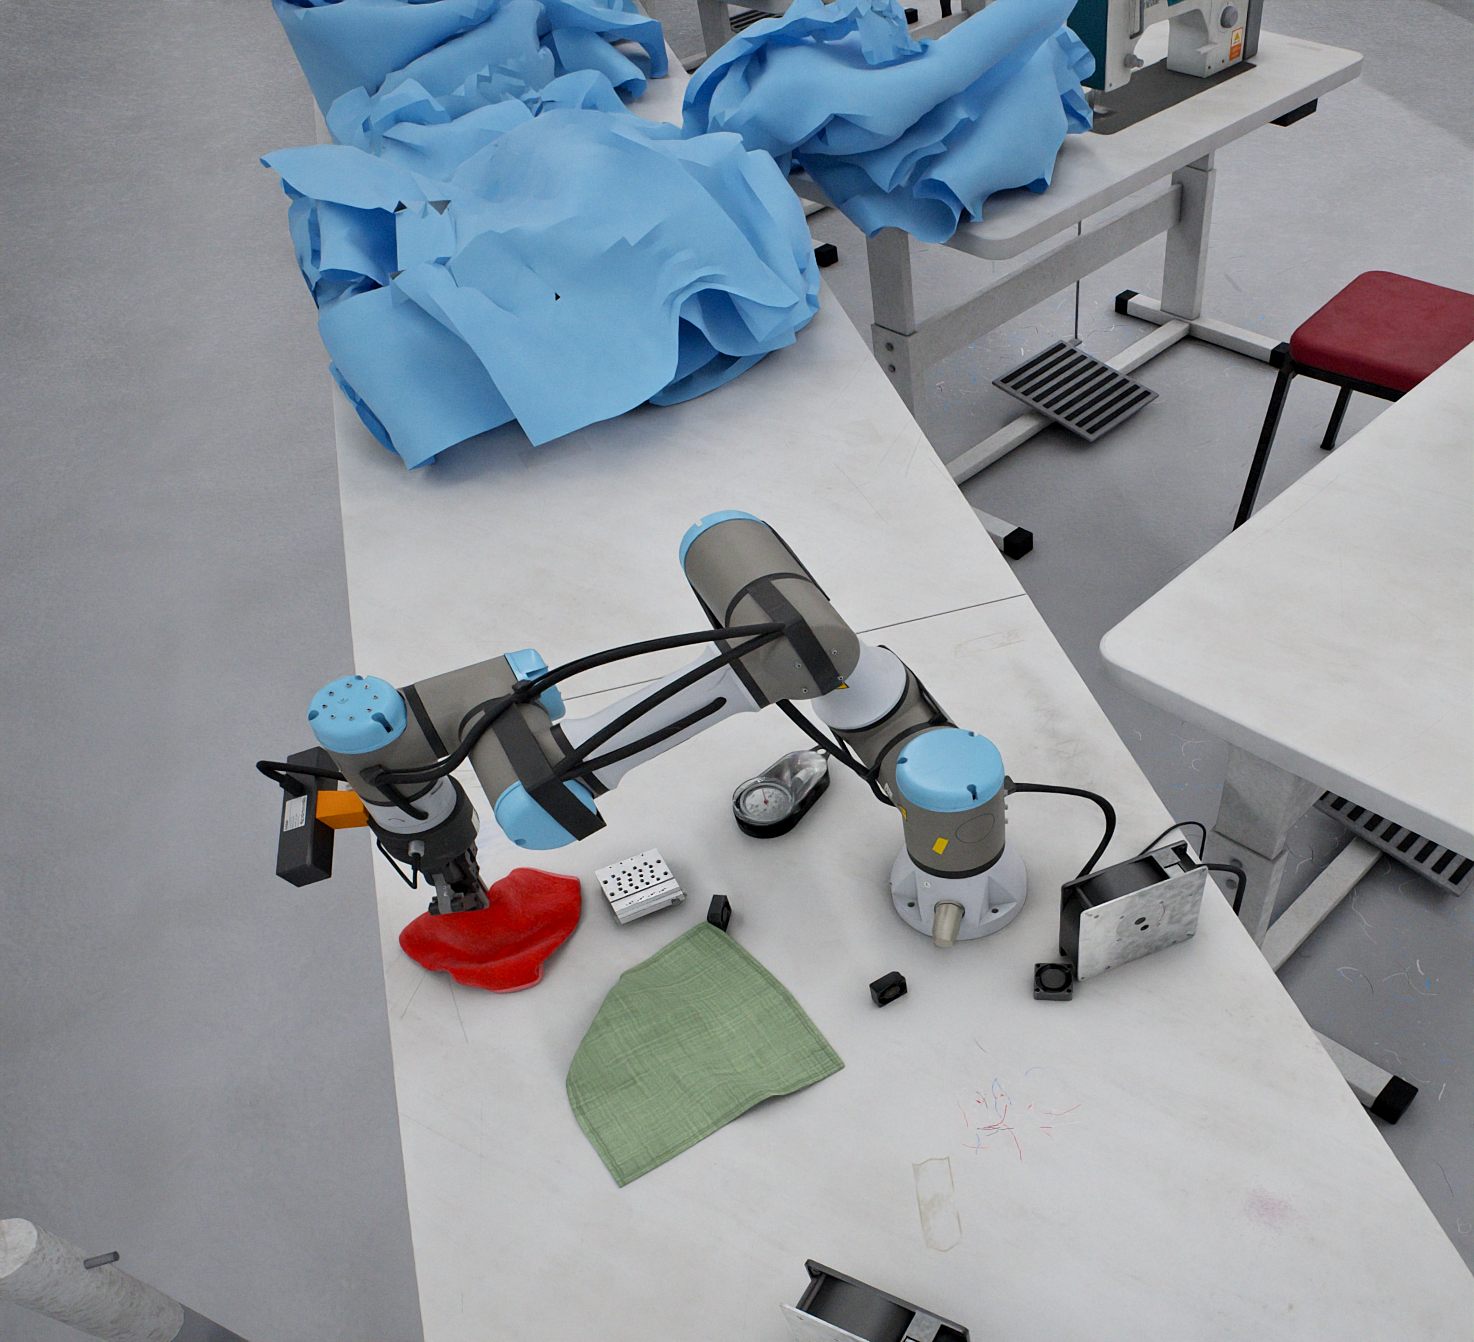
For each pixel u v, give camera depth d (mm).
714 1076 1094
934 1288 987
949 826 1084
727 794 1331
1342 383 2440
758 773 1350
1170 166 2374
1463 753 1344
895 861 1224
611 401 1679
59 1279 903
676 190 1688
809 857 1272
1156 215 3057
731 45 1980
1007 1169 1049
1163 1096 1089
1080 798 1316
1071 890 1101
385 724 916
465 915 1165
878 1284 990
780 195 1778
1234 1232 1010
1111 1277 989
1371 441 1725
